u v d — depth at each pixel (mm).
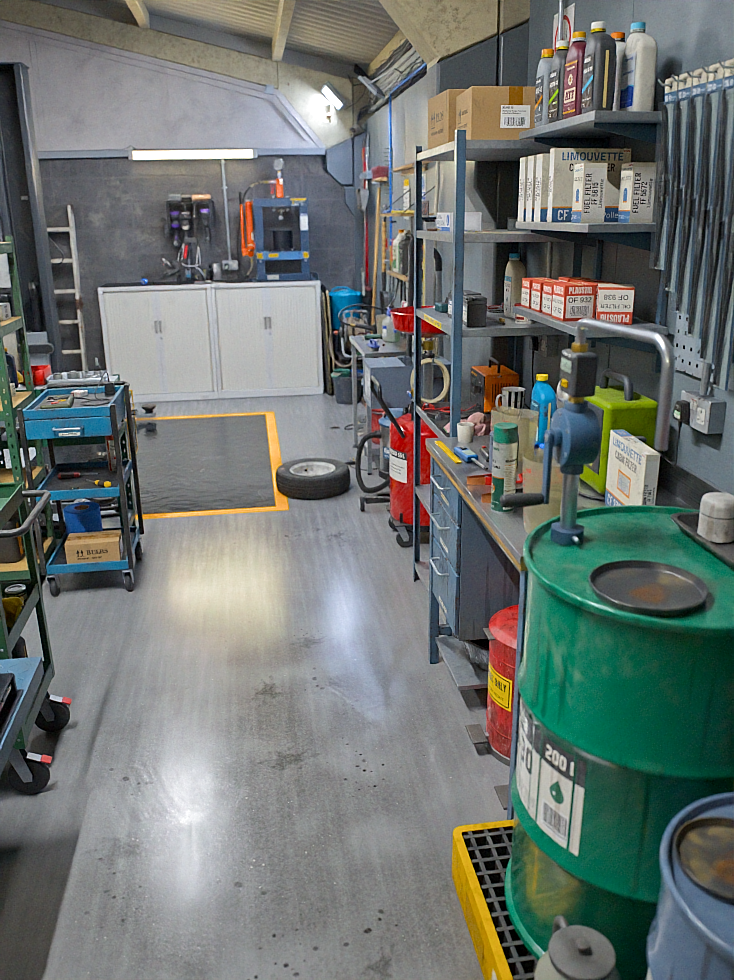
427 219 4464
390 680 3065
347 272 8035
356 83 7480
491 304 3591
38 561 3867
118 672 3141
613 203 2437
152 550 4284
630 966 1585
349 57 7179
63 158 7344
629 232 2236
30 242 6822
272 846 2261
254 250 7844
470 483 2421
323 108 7542
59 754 2660
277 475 5088
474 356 4363
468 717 2832
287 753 2657
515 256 3069
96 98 7233
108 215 7552
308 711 2881
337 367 7658
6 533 2199
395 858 2213
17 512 3884
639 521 1809
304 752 2661
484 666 2883
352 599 3712
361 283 8065
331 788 2491
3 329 3489
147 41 7125
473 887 1924
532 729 1641
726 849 1254
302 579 3921
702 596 1447
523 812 1724
